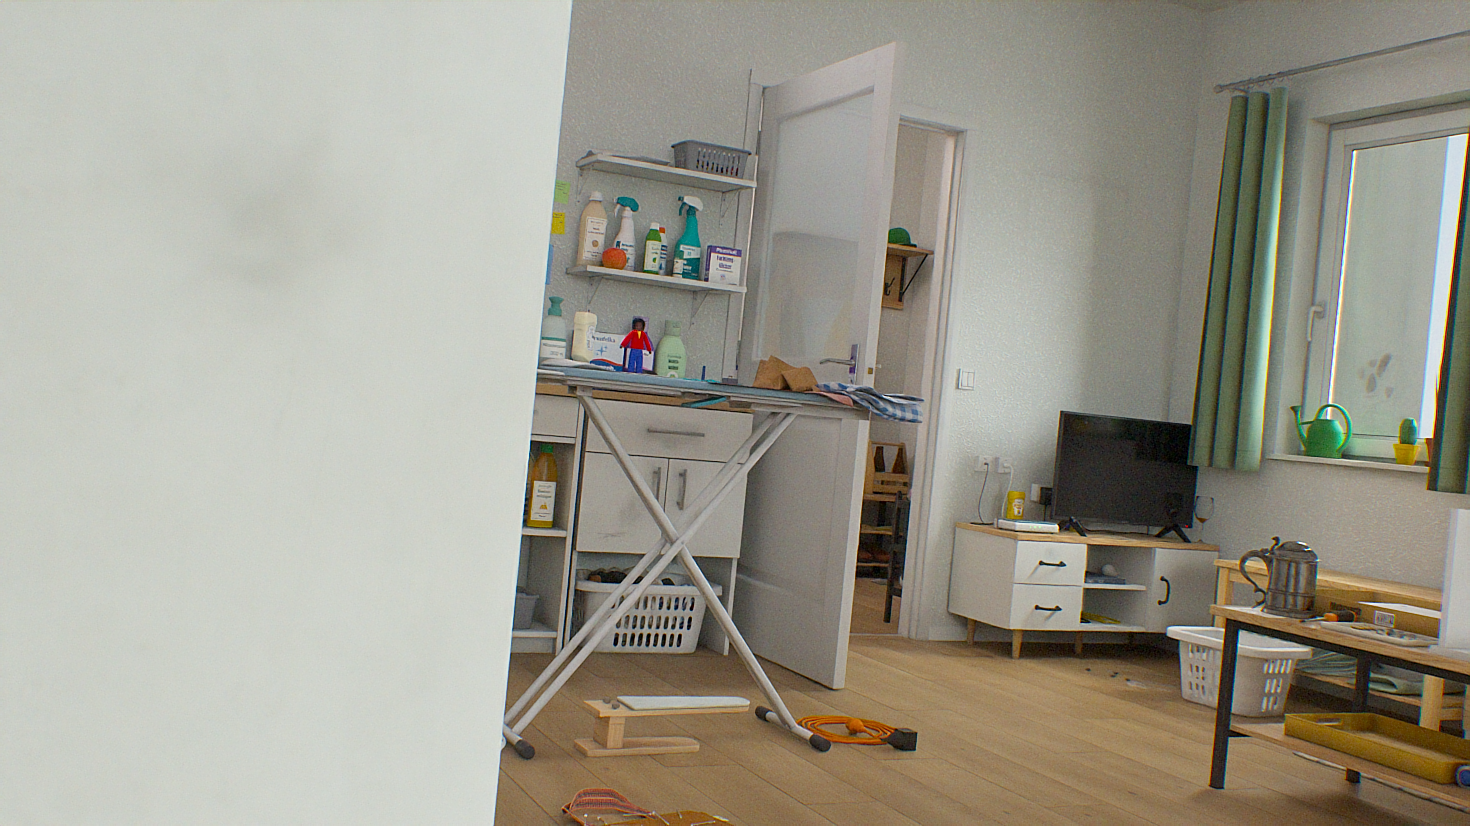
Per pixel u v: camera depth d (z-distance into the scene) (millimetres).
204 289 545
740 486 4703
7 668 525
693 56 4952
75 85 526
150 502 541
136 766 543
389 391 572
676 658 4585
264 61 550
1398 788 3689
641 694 3971
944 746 3683
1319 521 5245
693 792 3013
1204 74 5984
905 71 5342
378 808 577
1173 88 5932
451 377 581
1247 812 3300
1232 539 5623
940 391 5480
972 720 4053
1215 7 5914
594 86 4795
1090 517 5485
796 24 5127
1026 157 5611
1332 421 5236
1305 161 5467
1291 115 5533
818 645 4387
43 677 530
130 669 541
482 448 587
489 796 594
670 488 4590
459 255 580
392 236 570
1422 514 4854
